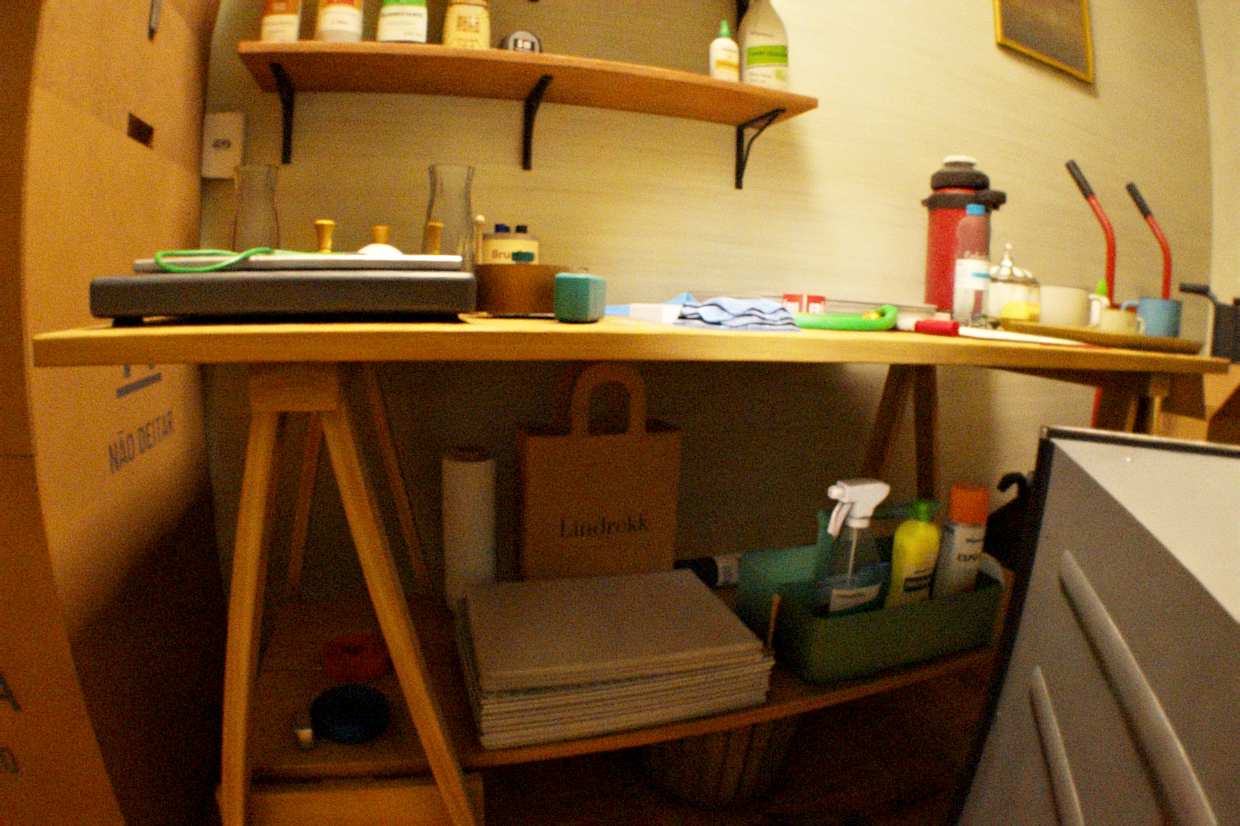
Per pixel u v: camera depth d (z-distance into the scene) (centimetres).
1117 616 38.4
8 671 51.2
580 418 98.5
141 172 73.8
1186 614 27.9
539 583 95.4
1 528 49.5
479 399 123.5
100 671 59.0
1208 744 21.9
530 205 119.9
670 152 125.1
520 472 103.7
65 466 55.9
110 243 66.2
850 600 85.8
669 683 75.9
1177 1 164.7
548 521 99.9
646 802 95.3
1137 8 157.9
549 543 100.6
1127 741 31.5
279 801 61.9
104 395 66.1
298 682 80.4
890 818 88.2
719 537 142.6
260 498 51.9
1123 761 31.2
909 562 89.0
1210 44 168.8
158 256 52.7
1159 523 36.6
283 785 63.2
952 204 126.3
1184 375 109.9
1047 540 61.3
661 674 75.8
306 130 106.8
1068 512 55.2
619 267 126.4
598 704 73.7
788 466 144.4
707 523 141.2
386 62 92.4
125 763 60.7
